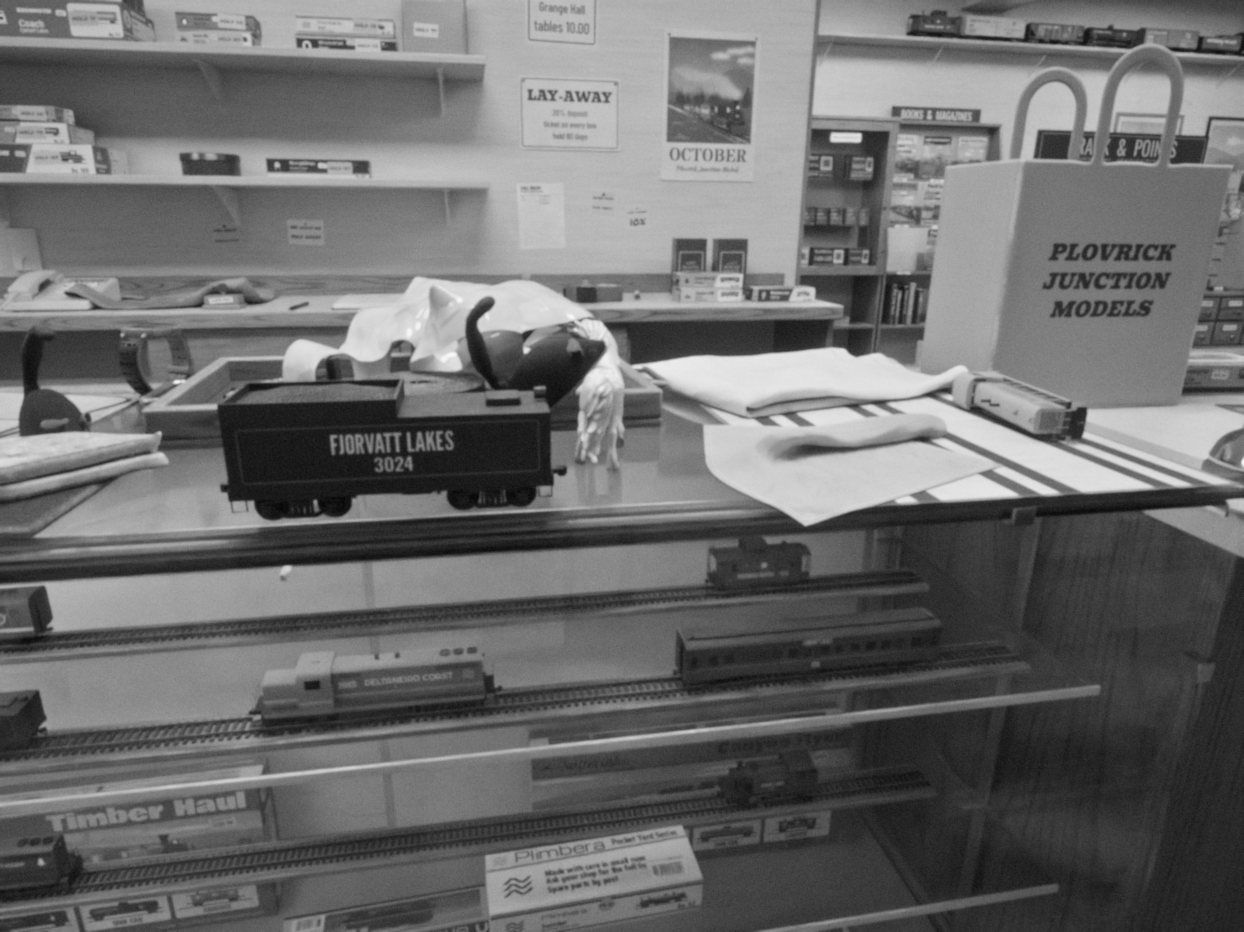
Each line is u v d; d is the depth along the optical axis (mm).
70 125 1930
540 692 677
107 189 2155
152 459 541
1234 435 649
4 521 450
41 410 592
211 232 2233
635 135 2361
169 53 1878
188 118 2139
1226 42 5332
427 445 463
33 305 1874
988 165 854
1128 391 913
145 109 2114
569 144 2332
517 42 2228
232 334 1917
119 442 527
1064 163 815
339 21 1981
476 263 2389
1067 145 3569
